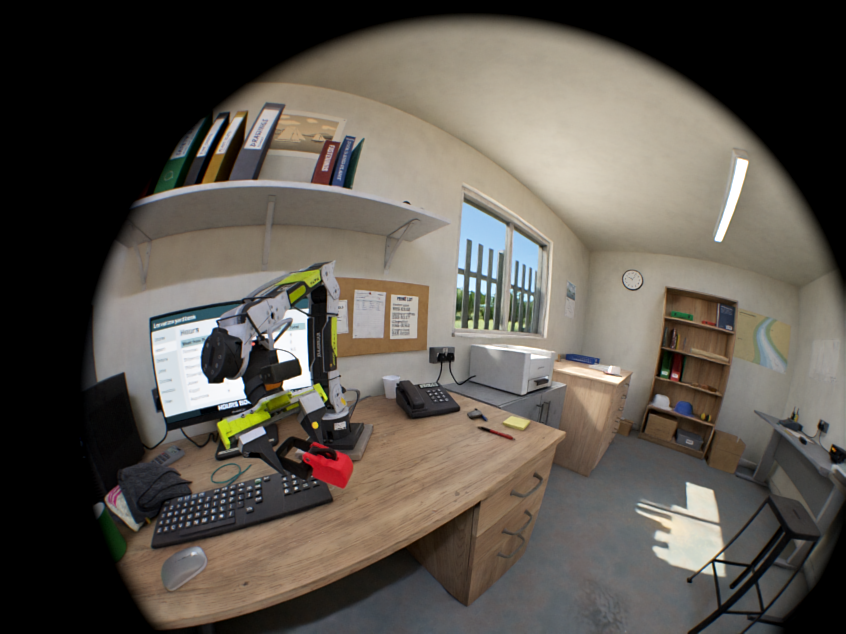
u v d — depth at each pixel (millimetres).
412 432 704
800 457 586
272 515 293
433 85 381
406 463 541
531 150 888
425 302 1096
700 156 355
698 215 886
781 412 1099
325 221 597
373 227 730
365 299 875
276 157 350
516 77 315
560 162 954
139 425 258
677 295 1896
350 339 884
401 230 786
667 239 1499
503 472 532
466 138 825
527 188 1373
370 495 417
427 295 1091
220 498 271
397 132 612
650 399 2418
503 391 1283
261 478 362
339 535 309
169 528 142
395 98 439
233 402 450
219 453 404
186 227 222
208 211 233
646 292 2181
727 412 1696
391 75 274
